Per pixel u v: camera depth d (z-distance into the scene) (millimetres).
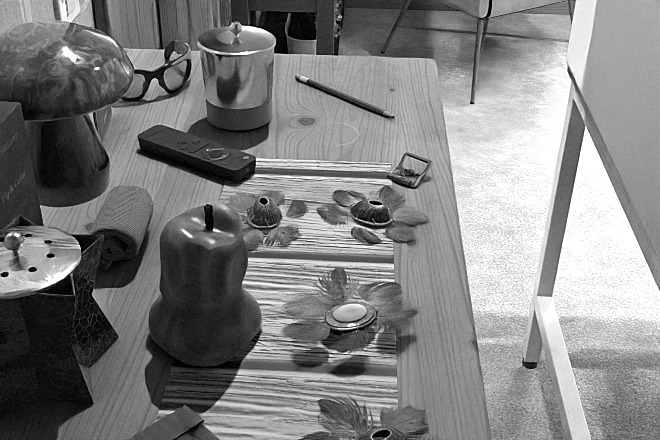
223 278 674
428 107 1122
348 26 4014
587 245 2538
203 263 660
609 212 2692
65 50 816
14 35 831
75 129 874
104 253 801
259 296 784
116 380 692
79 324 687
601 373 2082
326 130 1063
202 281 669
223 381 691
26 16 1128
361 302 751
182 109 1106
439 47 3815
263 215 873
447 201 928
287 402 673
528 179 2855
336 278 778
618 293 2347
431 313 769
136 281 801
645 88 1228
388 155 1012
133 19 2363
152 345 727
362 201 891
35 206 800
